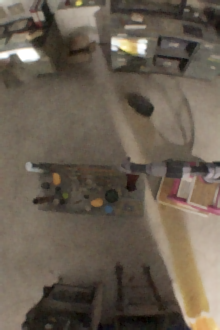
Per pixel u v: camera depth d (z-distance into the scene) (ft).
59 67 8.599
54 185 5.244
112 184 5.195
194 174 3.492
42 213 7.756
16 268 7.472
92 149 8.015
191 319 6.859
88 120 8.180
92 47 7.891
